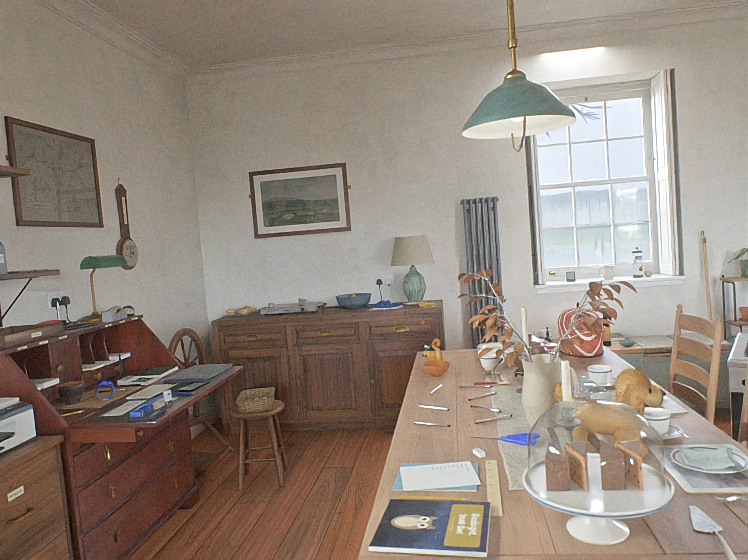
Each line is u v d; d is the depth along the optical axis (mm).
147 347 3183
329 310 4357
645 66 4212
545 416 1755
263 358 4271
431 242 4514
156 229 4064
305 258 4659
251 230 4702
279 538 2742
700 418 1748
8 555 1881
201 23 3686
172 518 3038
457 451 1644
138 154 3892
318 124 4565
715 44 4138
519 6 3817
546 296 4427
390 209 4538
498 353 1719
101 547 2362
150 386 2757
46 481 2078
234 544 2718
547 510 1255
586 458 1148
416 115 4458
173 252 4290
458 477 1452
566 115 1811
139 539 2640
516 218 4415
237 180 4687
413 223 4522
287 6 3532
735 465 1341
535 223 4390
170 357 3169
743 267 4089
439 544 1125
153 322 3937
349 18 3799
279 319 4198
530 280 4435
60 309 3016
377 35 4155
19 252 2755
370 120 4508
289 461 3726
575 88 4544
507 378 2408
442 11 3803
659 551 1064
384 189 4533
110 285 3472
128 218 3718
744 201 4189
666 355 3799
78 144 3244
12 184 2731
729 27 4117
